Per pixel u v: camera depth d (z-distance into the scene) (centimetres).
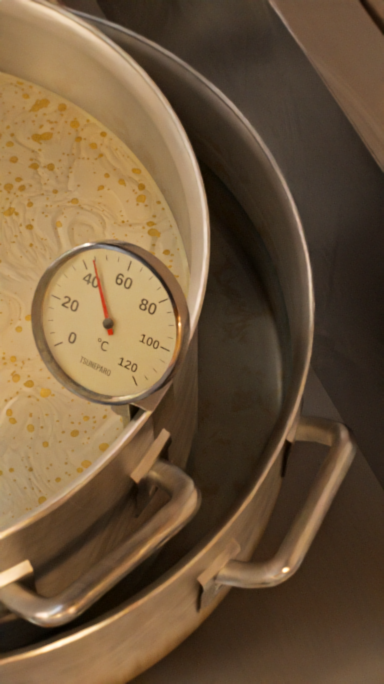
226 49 126.1
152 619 102.2
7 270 103.5
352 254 118.0
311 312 105.1
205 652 127.5
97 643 99.7
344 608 129.1
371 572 130.6
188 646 127.7
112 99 105.2
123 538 101.4
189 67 114.4
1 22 106.2
